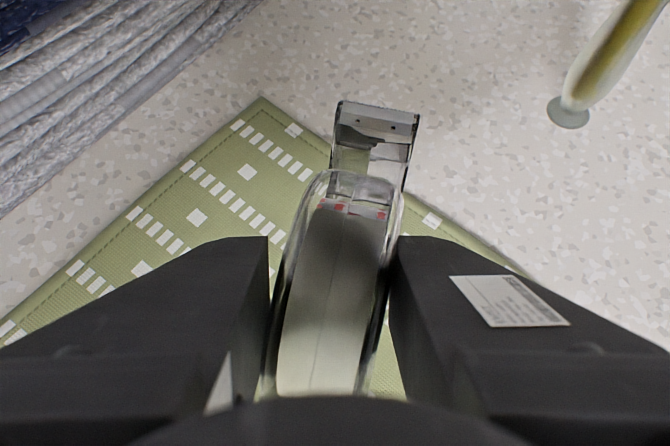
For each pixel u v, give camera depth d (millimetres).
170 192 254
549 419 55
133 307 96
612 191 269
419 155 274
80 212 251
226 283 106
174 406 56
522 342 83
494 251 247
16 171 242
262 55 300
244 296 99
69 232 246
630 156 279
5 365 65
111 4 231
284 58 299
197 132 274
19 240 243
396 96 291
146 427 55
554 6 326
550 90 297
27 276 236
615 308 241
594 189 269
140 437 55
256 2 313
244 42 303
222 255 122
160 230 245
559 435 55
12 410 56
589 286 245
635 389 59
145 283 107
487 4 325
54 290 230
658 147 282
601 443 55
